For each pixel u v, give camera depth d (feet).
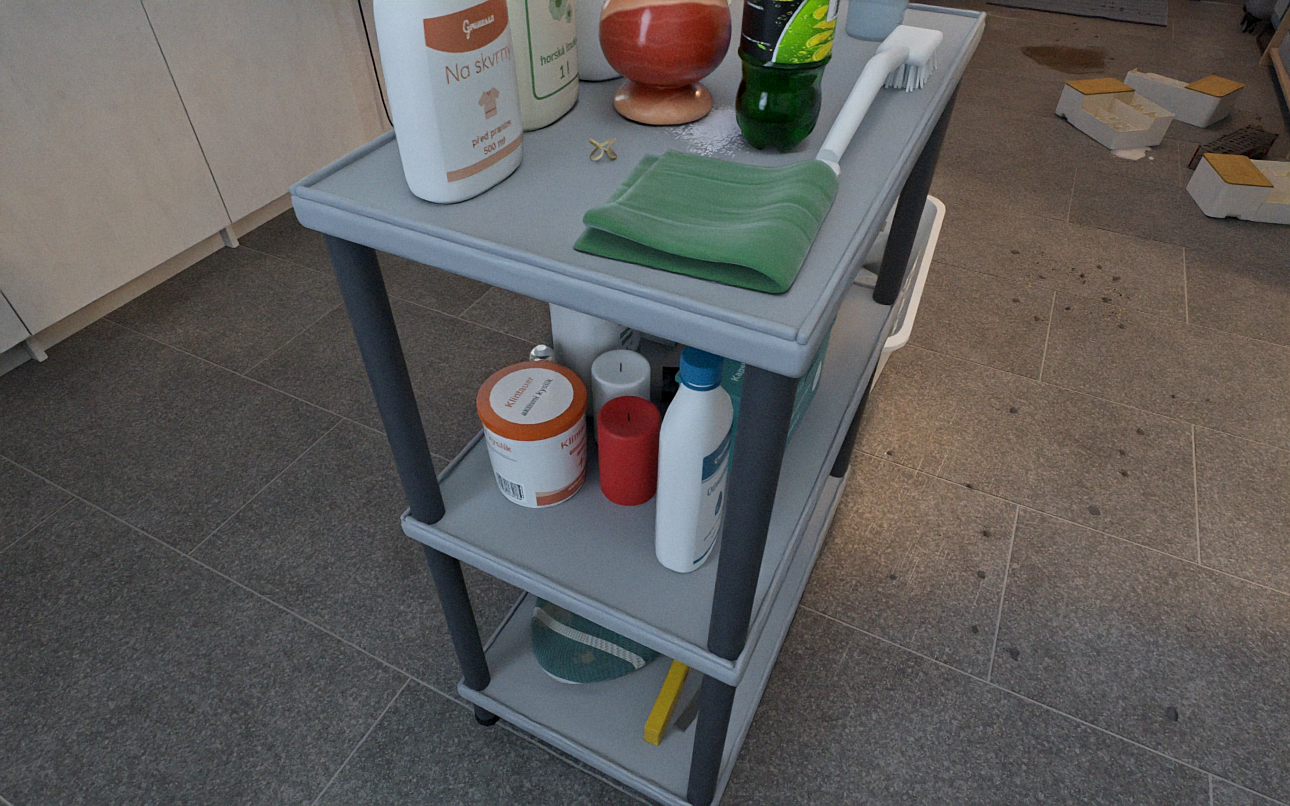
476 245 1.472
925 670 3.617
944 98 2.078
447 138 1.493
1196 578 4.001
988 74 9.451
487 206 1.597
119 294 5.741
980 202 7.020
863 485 4.473
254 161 6.236
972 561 4.078
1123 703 3.499
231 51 5.758
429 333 5.545
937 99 1.994
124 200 5.391
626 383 2.424
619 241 1.463
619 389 2.423
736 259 1.345
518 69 1.754
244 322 5.639
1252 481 4.502
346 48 6.791
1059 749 3.345
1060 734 3.393
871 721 3.435
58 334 5.433
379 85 7.144
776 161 1.757
